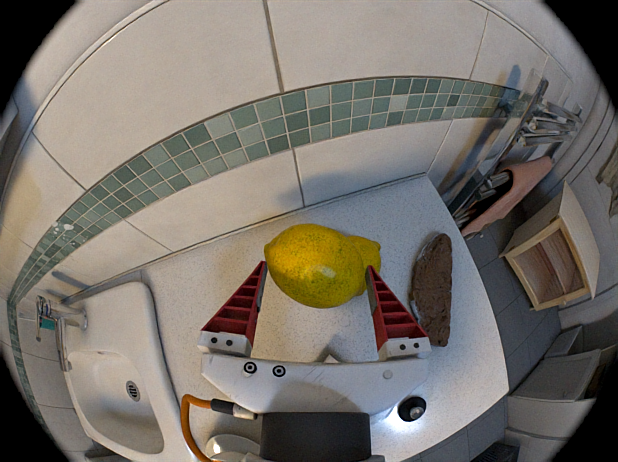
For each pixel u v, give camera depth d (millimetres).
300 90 185
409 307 303
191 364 287
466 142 332
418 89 207
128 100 118
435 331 271
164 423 217
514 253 952
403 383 105
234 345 130
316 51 147
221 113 186
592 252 405
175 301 330
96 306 304
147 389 244
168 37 90
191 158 209
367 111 227
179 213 280
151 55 96
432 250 323
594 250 403
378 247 299
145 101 129
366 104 217
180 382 273
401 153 319
